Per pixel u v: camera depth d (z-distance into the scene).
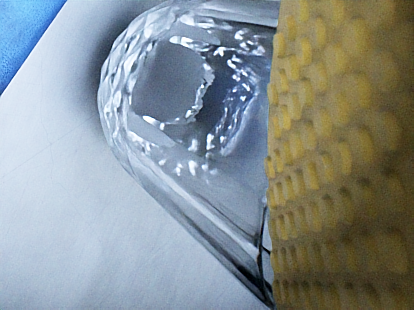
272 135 0.067
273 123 0.066
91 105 0.202
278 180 0.069
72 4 0.187
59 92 0.192
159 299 0.254
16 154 0.188
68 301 0.219
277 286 0.072
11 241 0.195
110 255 0.227
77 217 0.211
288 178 0.063
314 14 0.051
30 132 0.189
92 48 0.196
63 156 0.200
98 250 0.222
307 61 0.053
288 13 0.059
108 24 0.198
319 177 0.051
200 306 0.275
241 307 0.299
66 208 0.207
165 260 0.250
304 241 0.059
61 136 0.197
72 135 0.200
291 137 0.059
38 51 0.183
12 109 0.182
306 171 0.055
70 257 0.214
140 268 0.241
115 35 0.201
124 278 0.236
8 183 0.188
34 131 0.190
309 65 0.053
